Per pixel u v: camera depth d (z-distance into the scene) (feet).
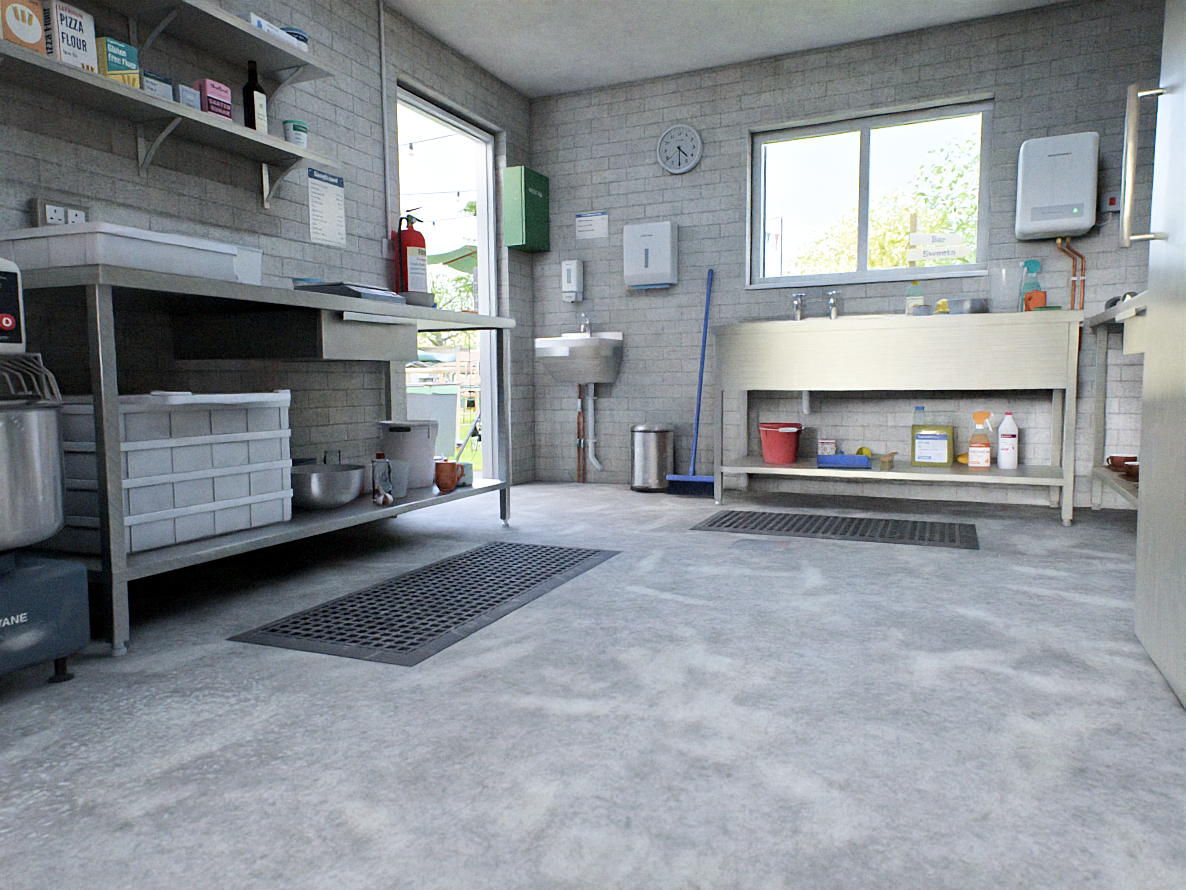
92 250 6.210
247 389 10.137
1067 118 12.750
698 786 4.199
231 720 5.095
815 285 14.401
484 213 15.675
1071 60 12.684
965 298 13.482
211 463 7.530
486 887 3.395
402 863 3.570
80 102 8.154
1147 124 12.356
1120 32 12.419
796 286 14.531
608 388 16.198
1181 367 5.029
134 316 8.772
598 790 4.165
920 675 5.739
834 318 14.126
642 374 15.882
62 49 7.617
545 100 16.313
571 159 16.174
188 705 5.345
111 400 6.226
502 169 15.710
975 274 13.363
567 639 6.562
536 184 15.813
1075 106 12.699
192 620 7.239
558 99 16.197
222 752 4.662
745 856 3.595
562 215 16.340
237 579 8.711
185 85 9.299
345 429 11.742
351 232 11.779
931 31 13.426
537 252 16.479
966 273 13.415
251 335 8.495
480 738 4.777
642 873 3.477
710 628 6.820
